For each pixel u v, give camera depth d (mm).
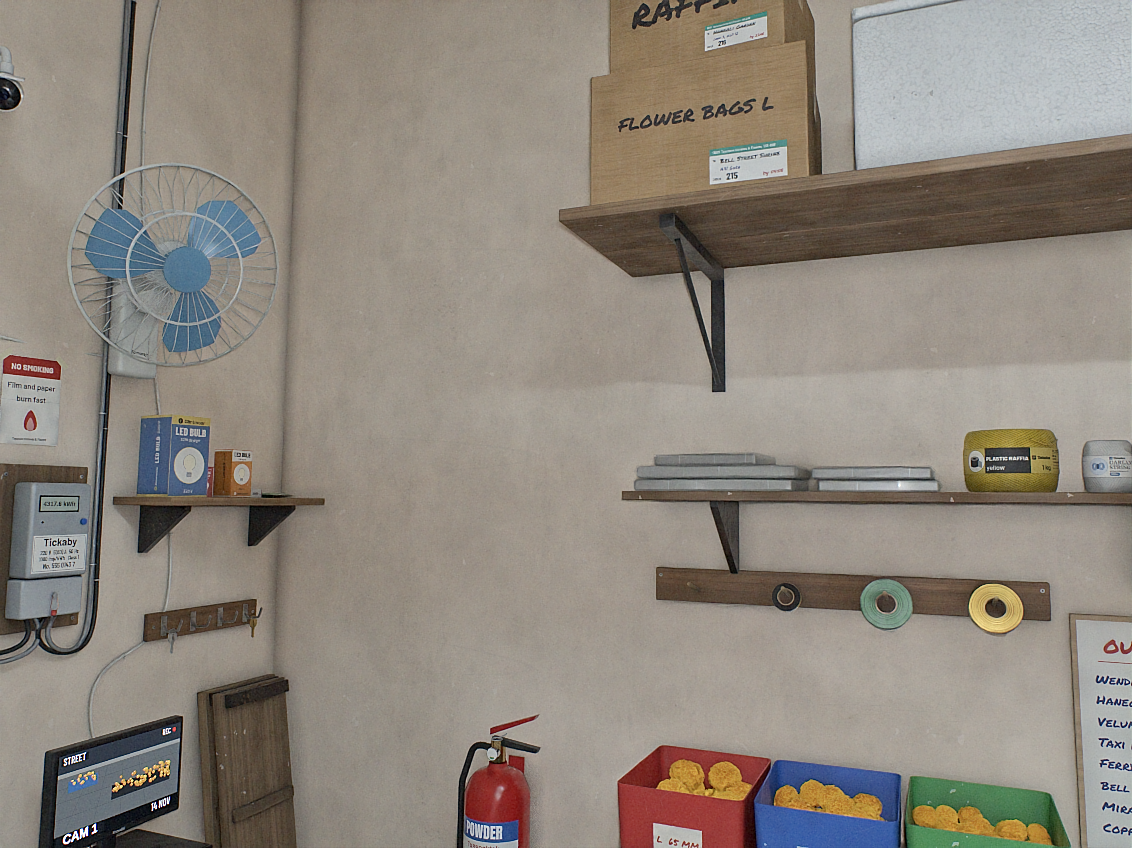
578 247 2081
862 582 1742
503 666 2049
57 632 1742
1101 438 1621
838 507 1791
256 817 2067
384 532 2215
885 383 1779
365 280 2316
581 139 2106
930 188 1430
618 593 1957
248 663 2225
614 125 1640
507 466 2097
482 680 2067
